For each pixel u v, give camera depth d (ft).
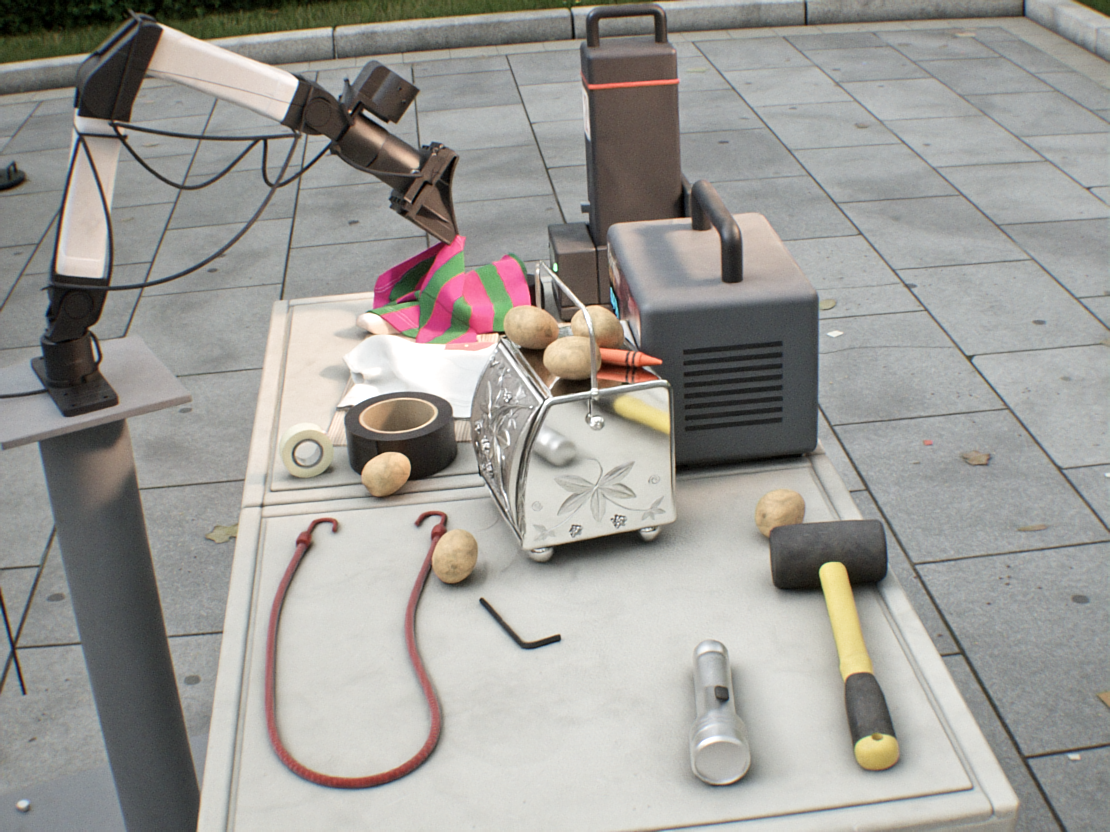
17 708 8.680
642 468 4.969
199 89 6.250
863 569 4.738
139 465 11.414
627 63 6.476
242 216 16.632
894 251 14.572
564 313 6.839
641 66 6.486
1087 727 7.982
